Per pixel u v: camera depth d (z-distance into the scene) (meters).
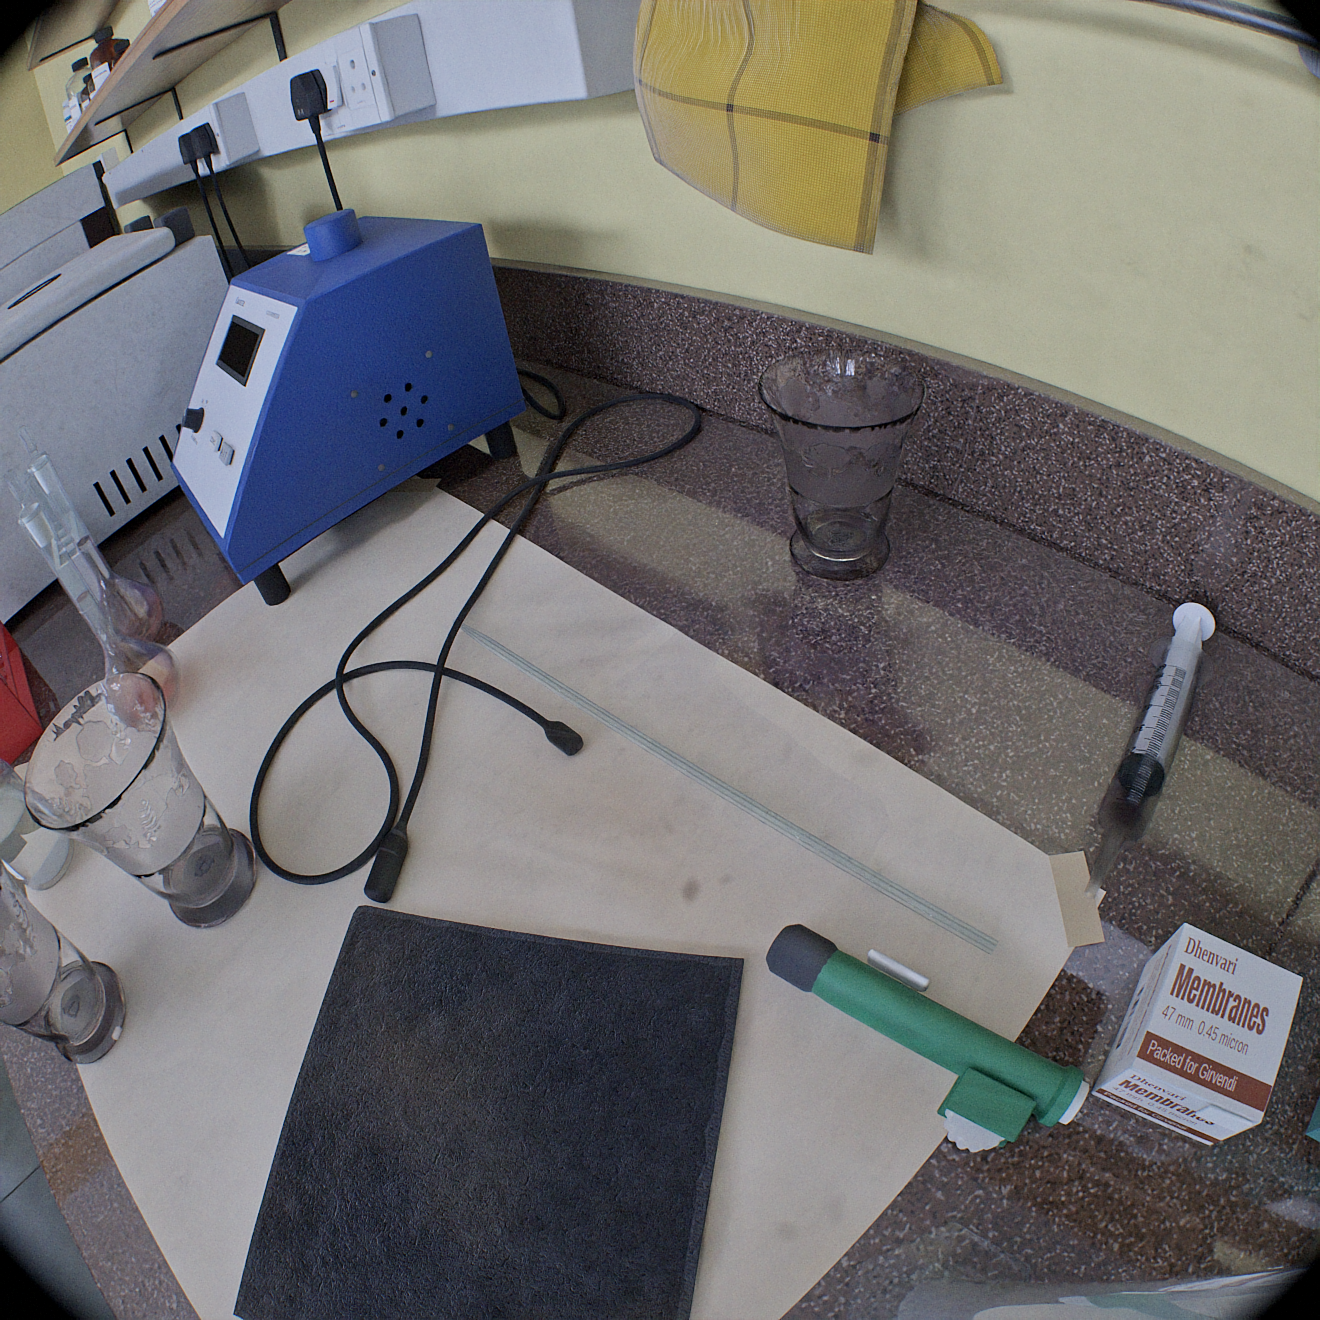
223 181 1.038
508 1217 0.235
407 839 0.362
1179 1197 0.198
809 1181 0.239
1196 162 0.262
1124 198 0.305
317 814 0.384
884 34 0.282
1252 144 0.233
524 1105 0.269
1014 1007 0.272
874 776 0.361
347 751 0.412
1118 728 0.358
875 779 0.360
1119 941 0.282
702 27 0.333
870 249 0.371
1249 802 0.312
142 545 0.616
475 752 0.402
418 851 0.363
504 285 0.689
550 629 0.459
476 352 0.524
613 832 0.359
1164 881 0.296
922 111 0.351
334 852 0.367
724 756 0.382
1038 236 0.357
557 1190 0.243
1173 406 0.359
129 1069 0.281
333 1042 0.291
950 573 0.452
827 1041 0.278
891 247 0.429
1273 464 0.328
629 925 0.325
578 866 0.349
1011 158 0.336
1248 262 0.275
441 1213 0.236
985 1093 0.234
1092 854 0.314
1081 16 0.249
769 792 0.364
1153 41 0.233
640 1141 0.254
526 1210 0.237
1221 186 0.260
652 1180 0.243
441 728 0.416
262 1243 0.223
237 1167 0.251
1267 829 0.299
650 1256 0.220
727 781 0.371
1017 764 0.354
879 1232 0.221
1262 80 0.206
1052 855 0.317
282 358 0.427
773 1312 0.204
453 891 0.346
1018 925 0.298
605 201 0.562
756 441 0.575
